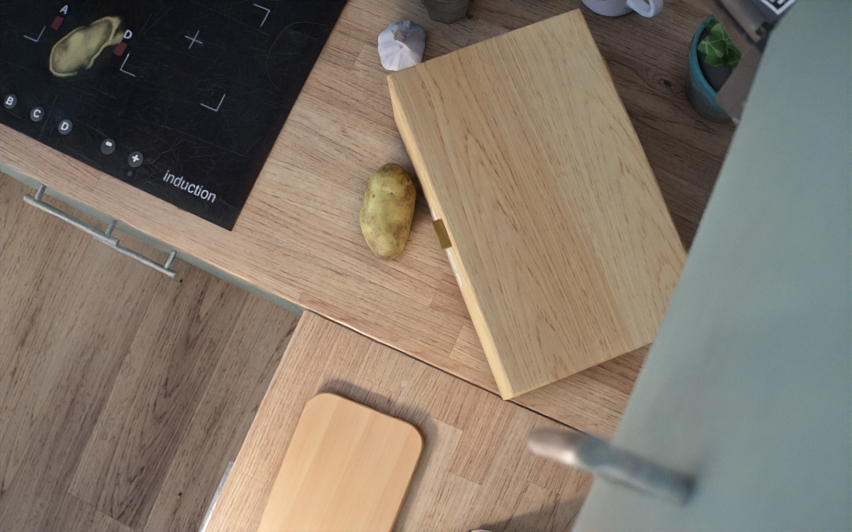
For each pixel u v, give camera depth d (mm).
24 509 1902
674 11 1114
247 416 1936
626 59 1104
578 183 925
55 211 1300
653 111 1093
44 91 1101
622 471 298
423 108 939
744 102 698
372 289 1060
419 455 1018
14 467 1917
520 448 1029
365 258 1066
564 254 913
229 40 1108
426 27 1112
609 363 1044
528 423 1034
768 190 375
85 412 1938
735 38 680
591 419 1034
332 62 1106
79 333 1967
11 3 1122
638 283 908
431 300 1058
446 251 1046
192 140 1087
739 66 667
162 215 1077
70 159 1089
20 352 1961
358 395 1041
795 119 376
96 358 1958
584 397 1038
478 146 932
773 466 233
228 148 1085
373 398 1040
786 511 209
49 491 1909
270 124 1089
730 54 931
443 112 938
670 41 1107
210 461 1920
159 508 1903
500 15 1114
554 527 1014
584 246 914
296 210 1076
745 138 475
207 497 1907
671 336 452
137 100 1097
